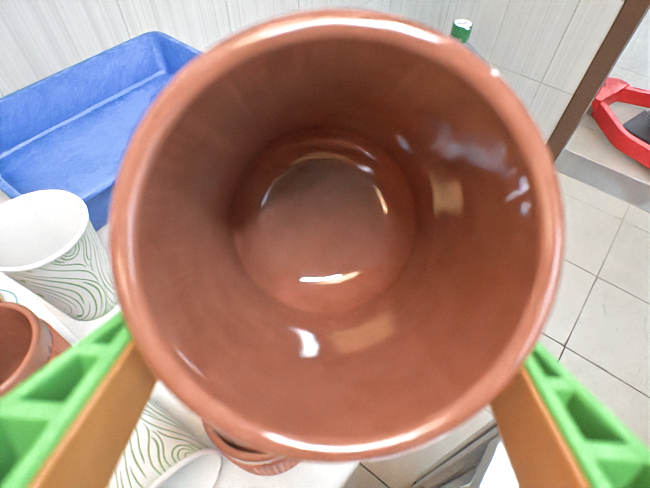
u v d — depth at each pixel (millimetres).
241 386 80
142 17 648
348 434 75
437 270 115
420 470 981
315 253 152
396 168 142
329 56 73
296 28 64
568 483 62
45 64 574
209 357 80
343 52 72
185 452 268
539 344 86
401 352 100
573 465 62
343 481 321
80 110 567
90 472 66
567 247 1390
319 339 119
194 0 704
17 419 61
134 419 81
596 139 1735
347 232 152
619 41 1221
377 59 73
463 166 93
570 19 1271
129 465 257
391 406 81
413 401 80
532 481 72
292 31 64
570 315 1237
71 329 386
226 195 125
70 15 568
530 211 73
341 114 117
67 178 497
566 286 1298
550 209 70
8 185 412
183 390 69
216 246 116
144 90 607
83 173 502
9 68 543
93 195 412
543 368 82
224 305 104
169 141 68
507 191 79
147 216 70
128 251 66
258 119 100
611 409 1076
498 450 446
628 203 1521
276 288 147
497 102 68
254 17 827
